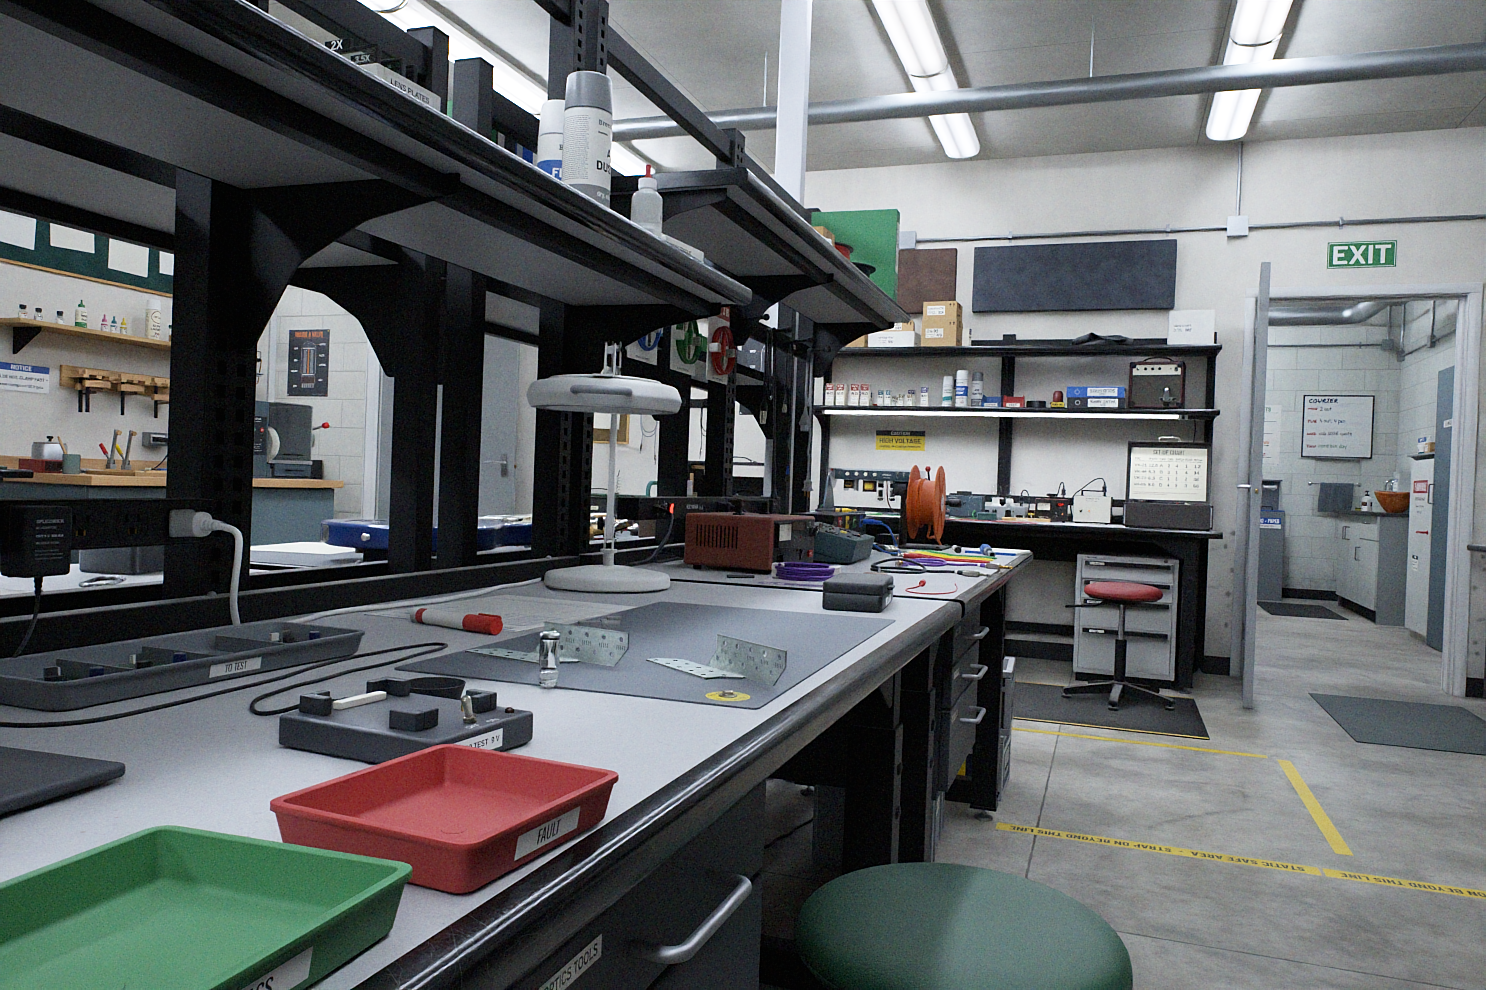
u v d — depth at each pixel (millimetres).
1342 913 2432
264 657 867
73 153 1091
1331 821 3134
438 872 429
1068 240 5960
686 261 1482
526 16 4430
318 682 843
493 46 4755
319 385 7731
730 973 815
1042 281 5953
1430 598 7141
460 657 969
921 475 5765
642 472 6849
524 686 858
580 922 463
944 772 1939
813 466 6459
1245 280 5652
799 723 788
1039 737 4071
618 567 1637
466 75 1685
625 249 1369
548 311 1833
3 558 861
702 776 620
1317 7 4084
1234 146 5673
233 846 415
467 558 1697
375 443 6988
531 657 971
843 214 3183
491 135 1715
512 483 6711
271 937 377
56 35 685
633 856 512
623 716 764
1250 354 5630
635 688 857
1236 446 5662
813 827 2629
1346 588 9342
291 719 640
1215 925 2337
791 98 3392
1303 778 3611
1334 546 10269
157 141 980
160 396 5242
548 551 1830
